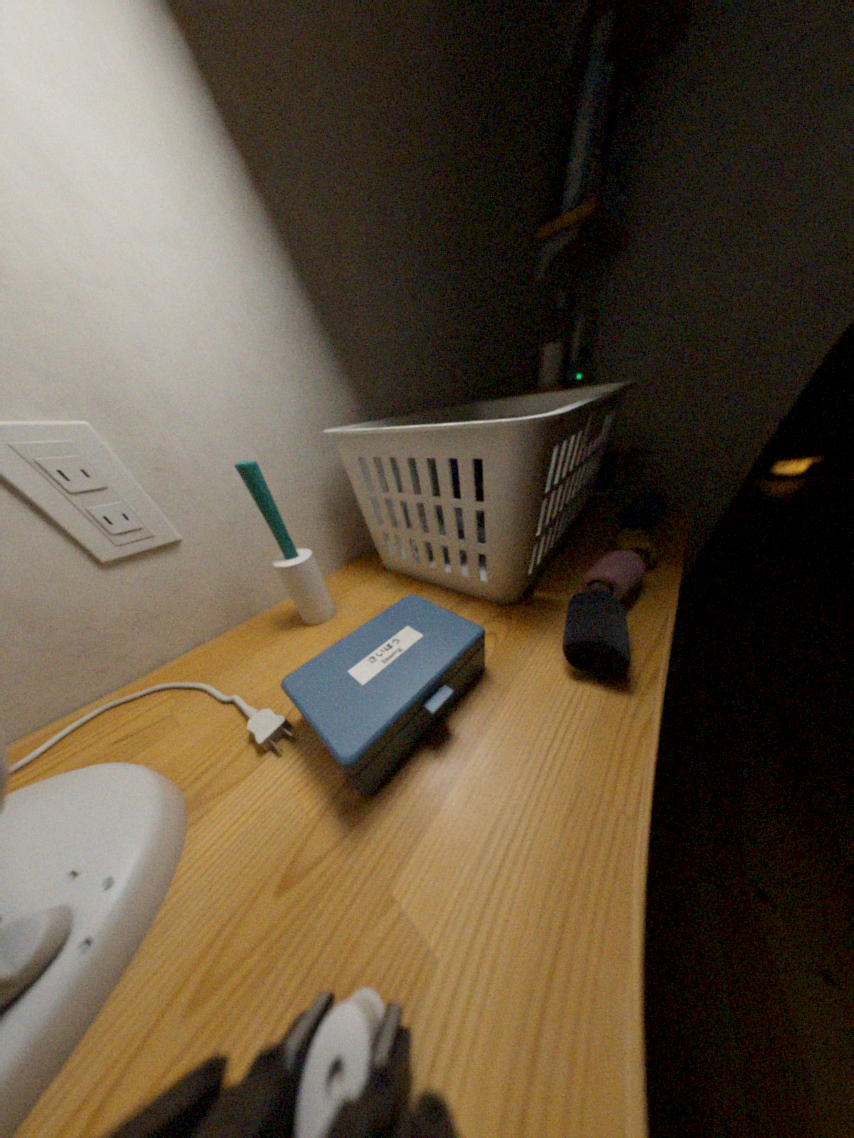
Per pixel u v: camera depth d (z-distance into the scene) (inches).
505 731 9.75
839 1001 24.92
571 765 8.69
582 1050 5.39
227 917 7.05
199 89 11.52
